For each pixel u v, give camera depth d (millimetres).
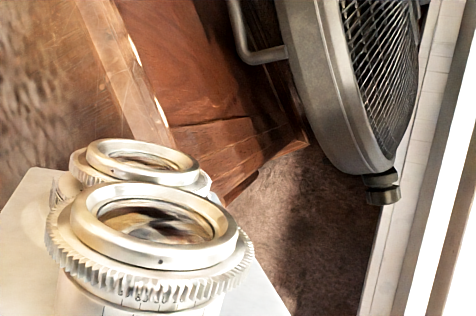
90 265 64
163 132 229
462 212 357
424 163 763
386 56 467
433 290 395
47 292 84
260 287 107
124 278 64
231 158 406
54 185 108
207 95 431
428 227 683
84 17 220
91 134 228
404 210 785
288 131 837
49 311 79
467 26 667
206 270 71
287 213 1004
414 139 762
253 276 111
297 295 1027
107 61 222
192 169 117
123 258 66
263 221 1024
